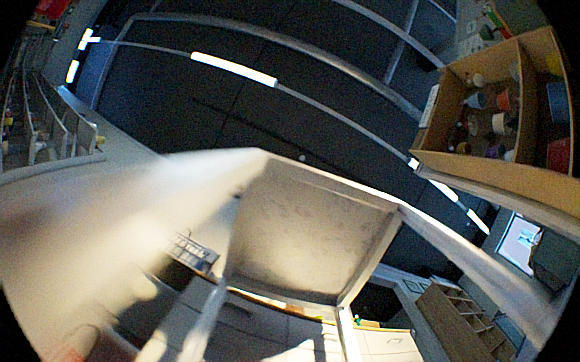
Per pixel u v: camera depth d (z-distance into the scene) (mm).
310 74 2790
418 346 2070
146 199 65
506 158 519
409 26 1970
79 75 2708
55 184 605
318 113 2926
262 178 487
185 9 2474
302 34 2625
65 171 788
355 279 517
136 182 78
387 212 492
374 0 2308
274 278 554
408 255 3417
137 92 2912
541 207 268
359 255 525
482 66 733
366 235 510
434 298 1450
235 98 2754
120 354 266
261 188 493
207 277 555
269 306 563
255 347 380
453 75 1130
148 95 2928
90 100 2933
